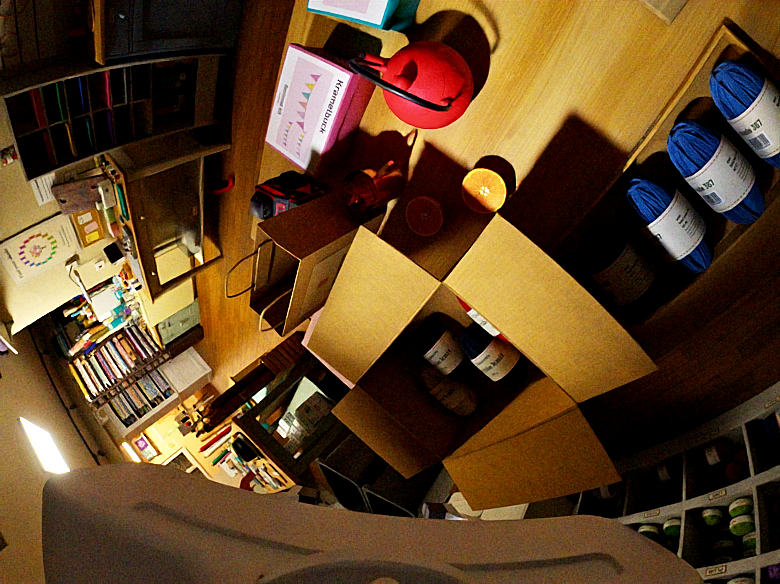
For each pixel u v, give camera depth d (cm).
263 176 77.8
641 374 25.7
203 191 237.9
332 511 10.0
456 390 63.5
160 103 162.0
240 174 209.8
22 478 143.9
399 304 47.5
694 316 29.9
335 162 58.0
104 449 422.0
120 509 5.3
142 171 158.7
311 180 67.7
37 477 166.4
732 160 15.8
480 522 9.3
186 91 185.9
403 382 71.7
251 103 168.0
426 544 7.8
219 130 199.7
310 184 64.3
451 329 63.8
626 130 27.4
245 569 5.4
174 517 7.7
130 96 135.2
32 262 172.2
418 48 31.7
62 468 218.8
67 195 162.1
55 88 101.9
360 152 56.7
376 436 70.6
